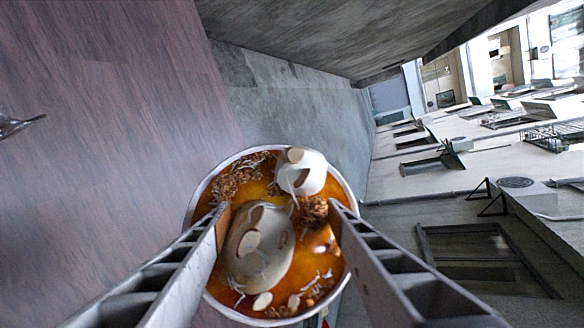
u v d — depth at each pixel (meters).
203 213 0.142
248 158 0.159
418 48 6.454
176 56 0.467
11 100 0.248
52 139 0.271
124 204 0.325
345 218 0.108
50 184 0.261
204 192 0.149
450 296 0.063
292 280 0.125
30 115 0.259
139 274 0.070
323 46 2.933
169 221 0.379
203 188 0.149
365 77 10.568
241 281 0.112
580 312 1.986
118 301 0.058
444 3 2.839
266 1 1.447
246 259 0.111
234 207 0.145
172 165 0.406
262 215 0.115
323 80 4.722
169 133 0.414
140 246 0.332
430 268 0.070
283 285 0.123
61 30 0.302
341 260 0.132
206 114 0.508
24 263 0.232
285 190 0.137
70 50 0.306
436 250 3.536
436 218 3.905
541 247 2.718
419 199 4.614
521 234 2.997
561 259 2.497
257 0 1.402
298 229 0.129
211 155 0.496
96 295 0.277
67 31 0.307
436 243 3.689
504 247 3.163
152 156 0.376
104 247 0.294
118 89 0.351
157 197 0.369
